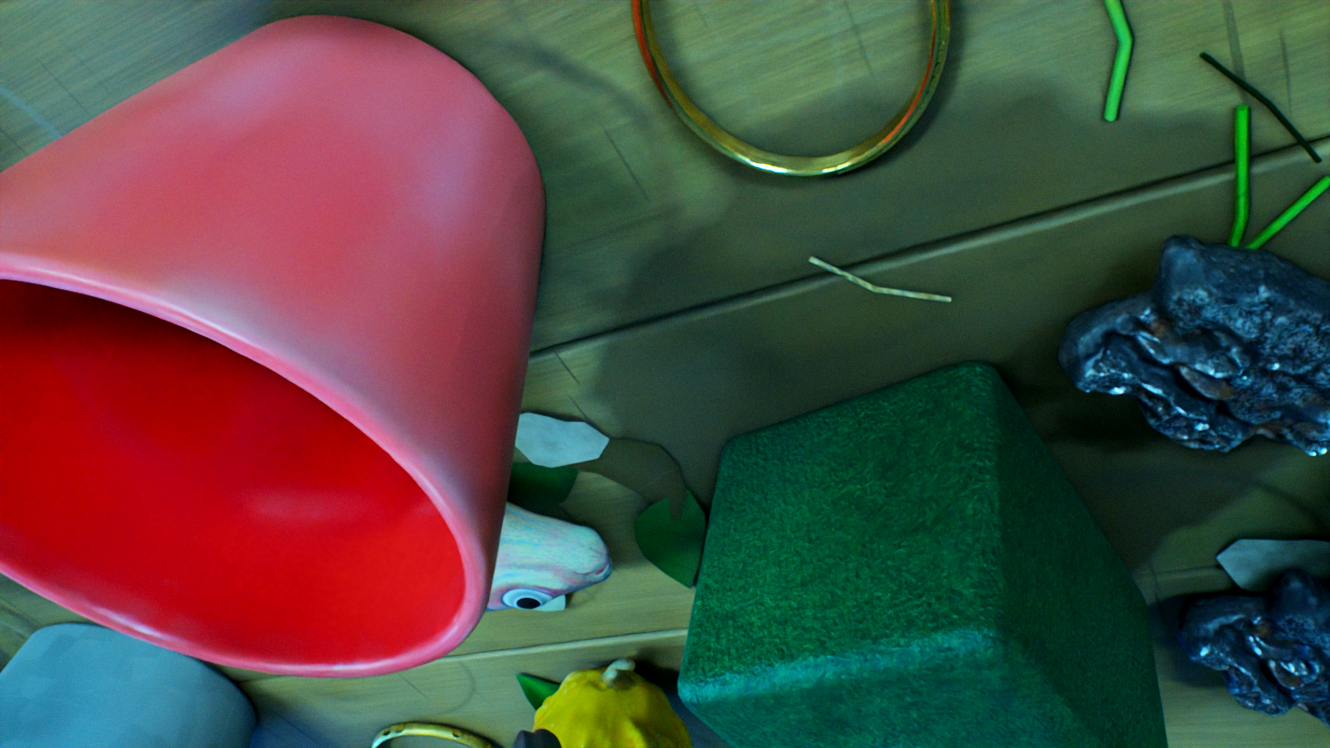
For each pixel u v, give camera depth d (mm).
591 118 216
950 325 238
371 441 232
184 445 221
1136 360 214
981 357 243
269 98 171
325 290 146
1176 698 330
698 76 204
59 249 132
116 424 213
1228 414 220
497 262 186
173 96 170
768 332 250
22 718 397
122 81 230
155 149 154
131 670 419
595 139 219
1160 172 201
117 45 224
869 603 209
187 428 223
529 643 380
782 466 253
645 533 314
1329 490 254
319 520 221
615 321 256
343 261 152
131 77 229
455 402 159
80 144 157
